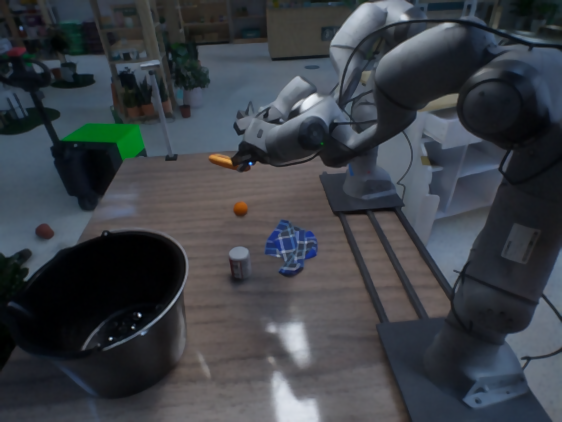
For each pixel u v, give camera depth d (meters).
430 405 0.770
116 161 2.761
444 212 2.512
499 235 0.558
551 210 0.495
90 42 7.781
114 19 8.179
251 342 0.943
